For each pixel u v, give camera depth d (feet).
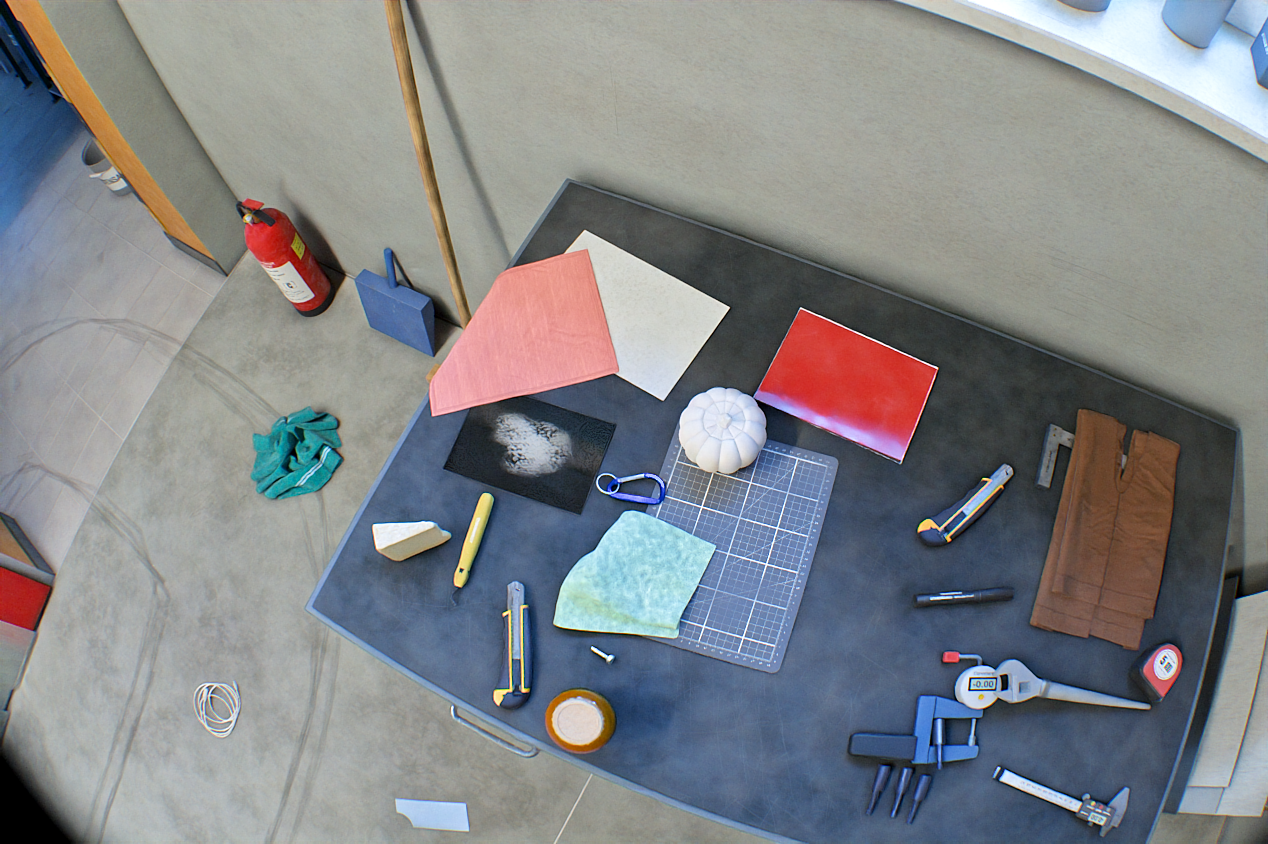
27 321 6.992
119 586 5.369
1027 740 2.409
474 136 4.133
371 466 6.190
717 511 3.005
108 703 4.686
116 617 5.191
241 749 4.691
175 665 5.030
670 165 3.631
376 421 6.419
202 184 6.450
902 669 2.630
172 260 7.428
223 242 7.044
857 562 2.881
